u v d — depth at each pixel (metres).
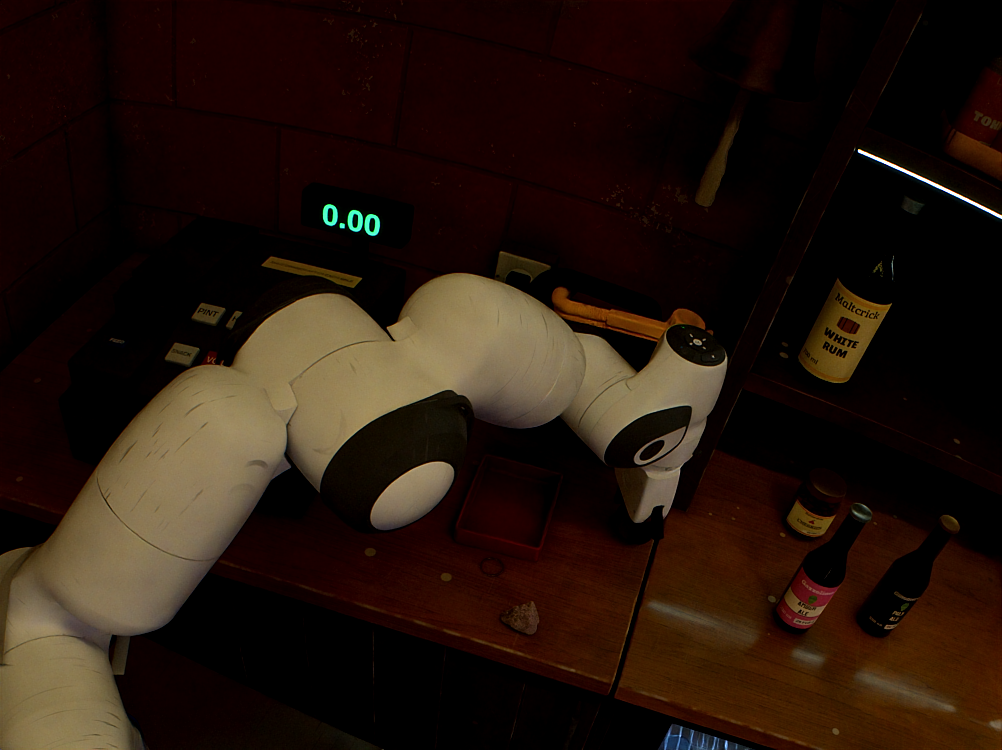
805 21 0.730
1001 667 1.348
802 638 1.233
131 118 0.998
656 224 1.155
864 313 0.990
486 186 1.121
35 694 0.502
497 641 1.065
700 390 0.883
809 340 1.059
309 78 0.967
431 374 0.547
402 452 0.513
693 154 1.053
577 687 1.154
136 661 0.926
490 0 0.873
